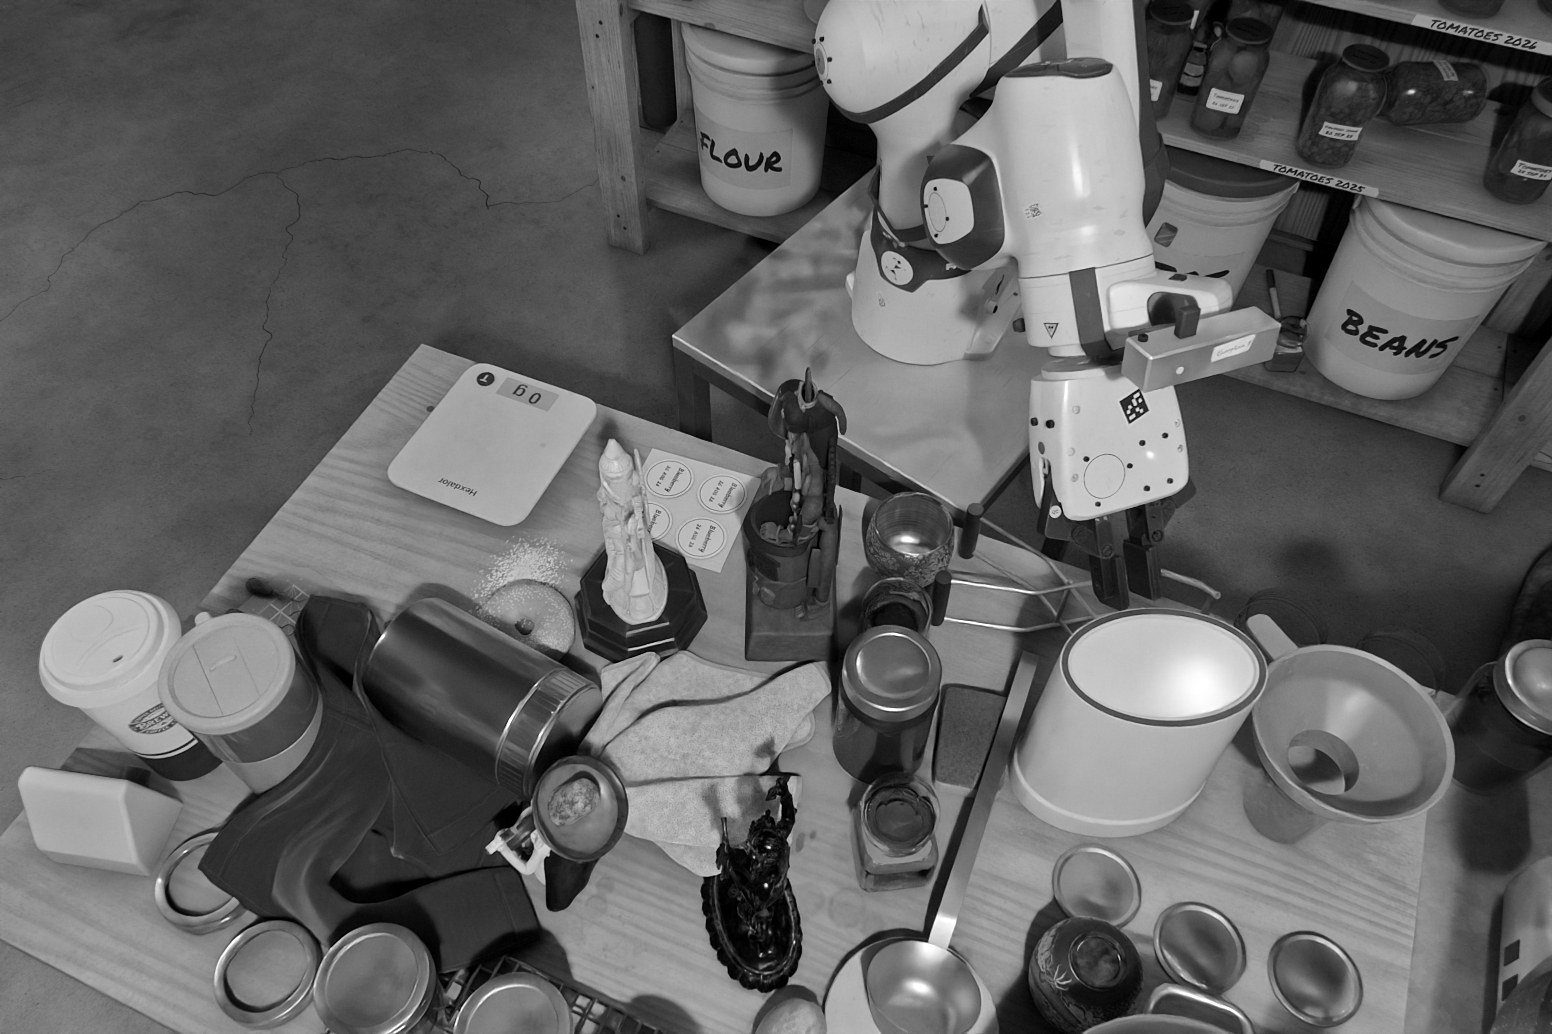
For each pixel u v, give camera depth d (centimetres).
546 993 75.2
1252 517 220.5
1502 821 95.0
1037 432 80.8
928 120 100.2
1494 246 190.8
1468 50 212.4
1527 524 220.3
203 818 93.9
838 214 137.9
